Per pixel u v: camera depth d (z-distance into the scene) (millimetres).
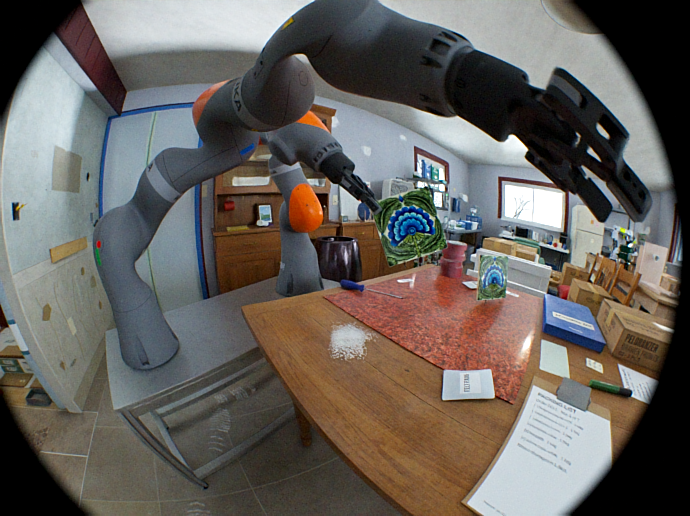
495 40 530
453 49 80
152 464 354
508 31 386
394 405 271
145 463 337
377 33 103
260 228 1777
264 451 663
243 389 1078
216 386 910
